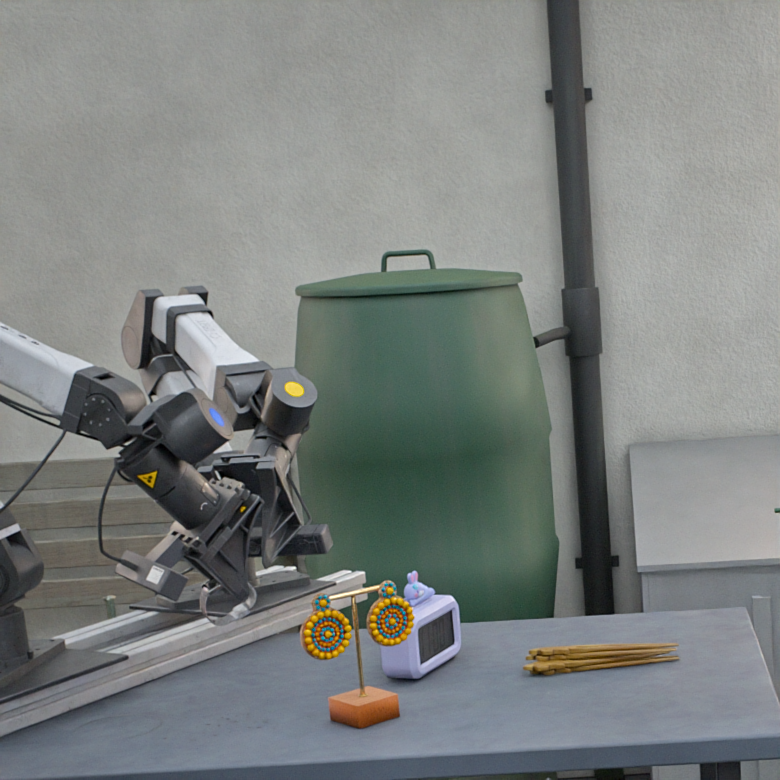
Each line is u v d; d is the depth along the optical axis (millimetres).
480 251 3566
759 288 3593
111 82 3474
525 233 3558
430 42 3462
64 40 3453
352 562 3197
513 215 3549
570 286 3513
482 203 3542
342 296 3106
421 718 1786
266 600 2182
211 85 3478
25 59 3462
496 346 3157
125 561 1847
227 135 3502
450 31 3457
